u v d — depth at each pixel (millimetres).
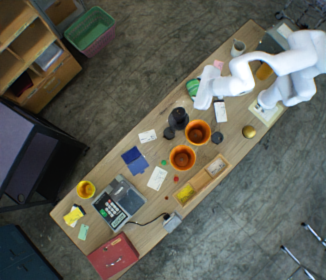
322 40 756
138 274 2213
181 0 2448
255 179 2203
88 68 2457
